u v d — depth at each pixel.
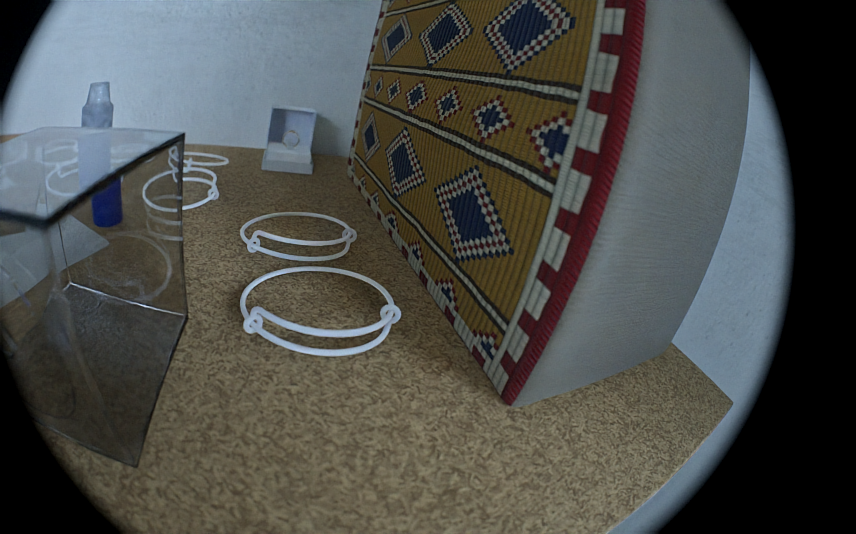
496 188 0.141
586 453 0.104
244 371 0.120
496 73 0.148
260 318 0.140
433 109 0.194
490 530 0.075
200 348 0.123
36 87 0.278
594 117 0.094
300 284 0.182
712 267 0.196
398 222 0.240
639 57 0.078
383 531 0.073
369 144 0.308
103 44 0.304
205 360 0.118
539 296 0.116
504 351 0.131
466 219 0.163
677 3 0.075
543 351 0.113
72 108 0.319
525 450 0.107
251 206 0.259
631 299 0.120
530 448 0.108
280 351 0.135
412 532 0.074
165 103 0.370
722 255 0.188
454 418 0.119
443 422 0.117
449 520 0.079
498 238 0.141
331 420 0.109
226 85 0.388
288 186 0.316
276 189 0.303
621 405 0.130
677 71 0.087
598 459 0.101
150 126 0.374
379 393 0.126
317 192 0.317
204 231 0.209
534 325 0.117
